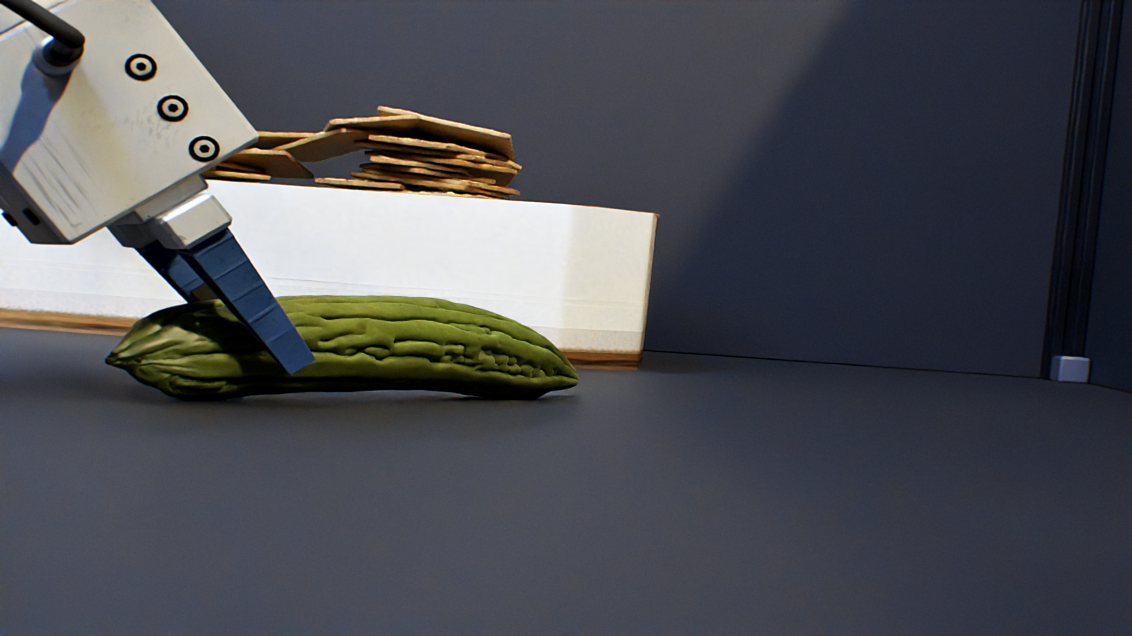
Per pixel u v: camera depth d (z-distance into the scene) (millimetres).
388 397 616
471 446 468
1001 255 1178
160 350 534
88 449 400
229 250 521
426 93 1169
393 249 891
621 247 907
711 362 1073
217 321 543
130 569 257
